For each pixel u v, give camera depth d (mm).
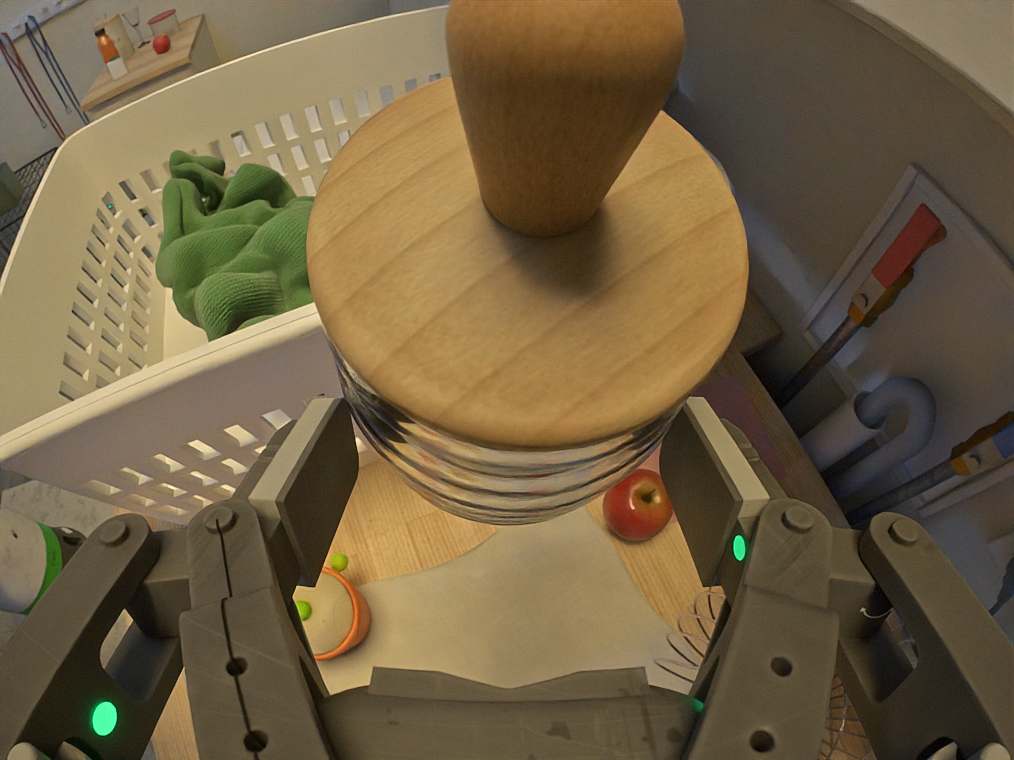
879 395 373
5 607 359
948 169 270
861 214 375
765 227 509
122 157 434
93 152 409
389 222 57
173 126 442
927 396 323
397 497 440
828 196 405
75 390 332
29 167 1598
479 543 418
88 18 1267
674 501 100
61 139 1553
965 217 264
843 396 473
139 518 63
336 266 57
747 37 407
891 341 383
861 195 367
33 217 311
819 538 61
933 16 68
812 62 351
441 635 376
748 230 539
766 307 557
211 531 62
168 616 62
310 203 451
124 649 59
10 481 1393
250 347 230
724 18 421
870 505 416
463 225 56
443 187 58
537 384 53
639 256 56
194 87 421
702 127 540
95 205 428
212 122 462
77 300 365
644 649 367
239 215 424
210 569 56
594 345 54
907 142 297
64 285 347
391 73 513
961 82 215
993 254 248
